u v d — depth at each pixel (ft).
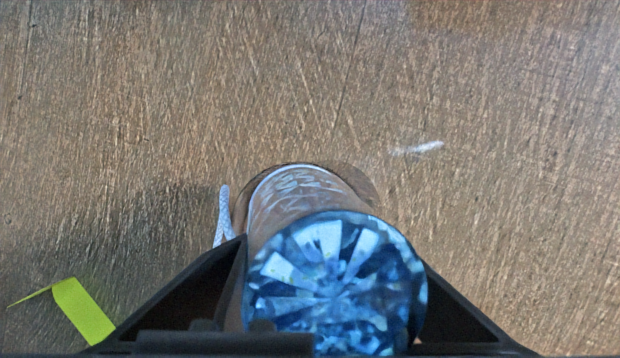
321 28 0.883
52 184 1.138
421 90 0.841
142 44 1.008
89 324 1.104
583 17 0.748
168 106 1.007
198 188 1.010
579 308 0.805
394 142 0.868
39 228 1.170
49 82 1.100
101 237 1.111
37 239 1.177
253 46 0.929
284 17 0.902
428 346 0.283
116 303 1.124
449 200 0.851
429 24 0.822
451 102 0.828
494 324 0.295
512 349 0.280
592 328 0.803
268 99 0.934
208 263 0.348
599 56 0.748
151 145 1.034
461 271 0.860
